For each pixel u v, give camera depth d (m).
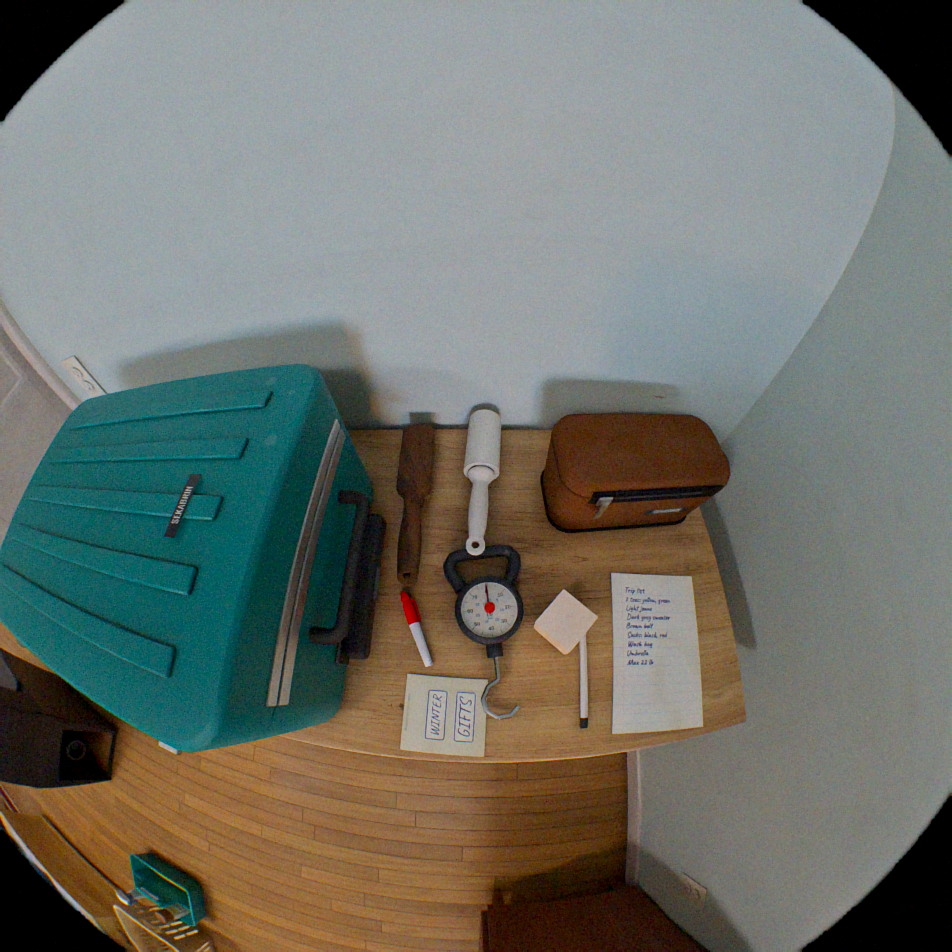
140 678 0.147
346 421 0.562
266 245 0.297
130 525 0.213
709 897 0.245
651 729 0.296
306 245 0.304
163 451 0.252
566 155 0.226
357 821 0.700
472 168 0.243
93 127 0.105
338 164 0.234
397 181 0.253
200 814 0.629
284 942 0.358
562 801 0.730
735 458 0.530
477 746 0.303
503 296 0.364
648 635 0.361
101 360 0.397
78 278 0.260
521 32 0.131
